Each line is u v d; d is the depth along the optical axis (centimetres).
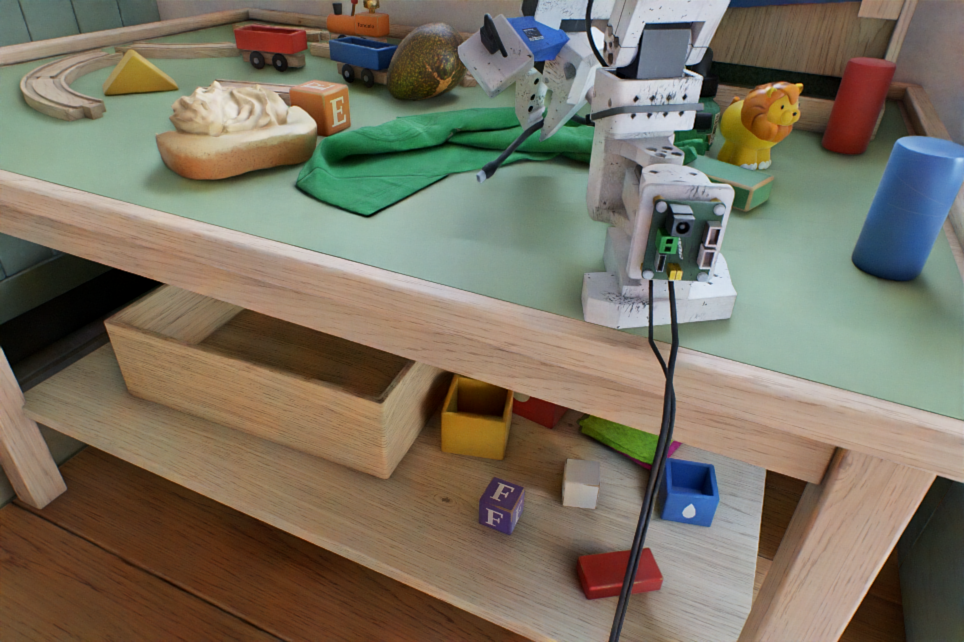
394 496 74.5
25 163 51.7
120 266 55.5
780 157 59.3
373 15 83.5
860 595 39.0
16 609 79.1
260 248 41.0
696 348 33.1
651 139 37.4
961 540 72.3
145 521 90.7
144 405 86.1
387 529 70.6
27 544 87.0
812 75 76.1
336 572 84.9
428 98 72.5
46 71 72.1
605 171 38.3
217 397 80.4
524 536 70.4
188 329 94.5
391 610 80.7
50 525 89.7
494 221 45.4
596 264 40.5
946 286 39.6
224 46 86.9
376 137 53.8
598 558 66.0
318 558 86.6
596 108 37.0
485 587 65.0
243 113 51.0
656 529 71.8
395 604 81.4
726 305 35.1
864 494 35.4
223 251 42.1
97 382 89.7
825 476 37.0
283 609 80.3
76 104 61.8
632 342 33.5
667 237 29.9
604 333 34.1
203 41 95.2
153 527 89.9
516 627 62.4
